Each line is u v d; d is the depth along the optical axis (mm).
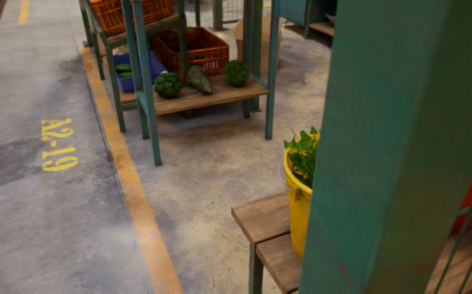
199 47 2694
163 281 1230
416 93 200
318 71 2823
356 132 250
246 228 841
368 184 250
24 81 2682
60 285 1219
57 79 2711
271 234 825
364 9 219
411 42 194
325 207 305
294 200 654
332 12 3415
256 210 891
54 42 3475
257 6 1943
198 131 2064
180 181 1684
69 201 1571
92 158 1844
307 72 2807
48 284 1222
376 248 261
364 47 226
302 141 655
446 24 180
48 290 1203
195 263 1293
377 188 243
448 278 724
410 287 312
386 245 261
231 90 1839
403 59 201
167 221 1468
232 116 2213
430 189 248
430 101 203
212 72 2274
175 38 2594
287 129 2079
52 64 2977
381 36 212
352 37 234
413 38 193
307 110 2275
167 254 1327
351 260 288
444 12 177
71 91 2530
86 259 1309
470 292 707
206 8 4653
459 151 239
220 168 1768
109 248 1352
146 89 1576
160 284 1221
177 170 1756
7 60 3061
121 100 2008
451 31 183
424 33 186
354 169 260
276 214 879
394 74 209
